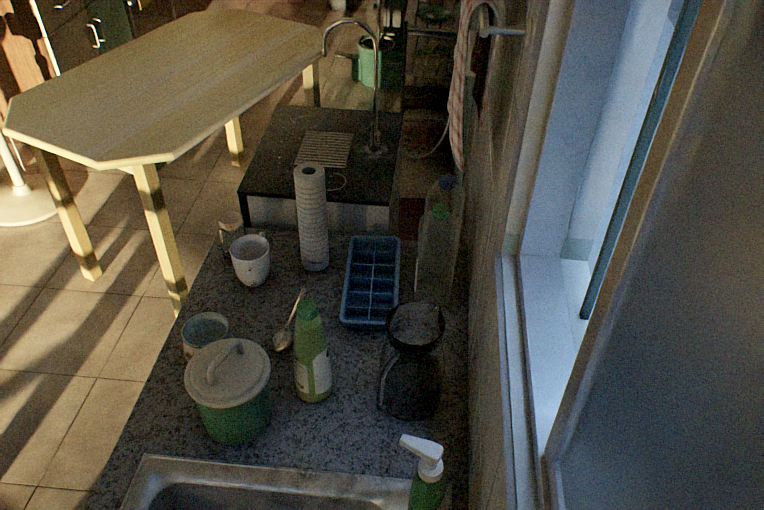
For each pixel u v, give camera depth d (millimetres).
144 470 1019
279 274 1373
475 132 1522
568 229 852
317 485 1005
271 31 2583
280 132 1662
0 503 1844
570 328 760
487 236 1026
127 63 2329
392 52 3661
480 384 954
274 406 1118
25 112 2043
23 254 2648
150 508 977
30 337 2312
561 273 833
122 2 3511
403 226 2831
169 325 2369
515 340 773
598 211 828
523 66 765
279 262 1402
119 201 2936
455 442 1072
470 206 1482
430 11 2851
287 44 2492
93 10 3228
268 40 2516
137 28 4433
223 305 1300
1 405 2092
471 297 1243
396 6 3887
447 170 3194
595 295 771
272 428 1085
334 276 1372
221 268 1383
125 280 2545
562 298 798
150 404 1116
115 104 2098
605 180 796
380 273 1379
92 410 2084
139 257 2650
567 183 778
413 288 1350
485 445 831
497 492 693
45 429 2028
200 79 2249
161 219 2063
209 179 3086
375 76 1461
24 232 2754
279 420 1097
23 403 2100
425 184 3098
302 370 1067
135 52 2400
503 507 643
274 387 1149
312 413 1109
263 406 1034
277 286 1345
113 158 1857
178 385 1148
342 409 1117
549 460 608
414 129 3310
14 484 1888
